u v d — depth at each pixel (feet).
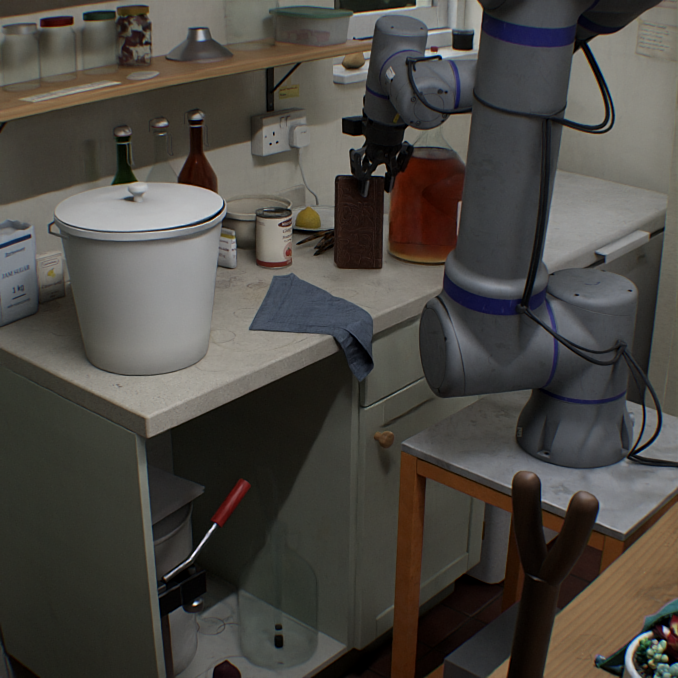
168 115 7.707
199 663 7.617
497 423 6.402
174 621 7.299
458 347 5.528
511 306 5.412
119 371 6.025
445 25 10.565
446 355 5.563
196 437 8.242
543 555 2.515
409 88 6.283
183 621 7.397
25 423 6.443
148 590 6.093
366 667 8.302
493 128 5.004
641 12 4.917
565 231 8.989
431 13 10.348
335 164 9.224
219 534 8.423
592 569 9.473
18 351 6.311
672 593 4.323
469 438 6.236
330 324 6.683
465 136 10.560
